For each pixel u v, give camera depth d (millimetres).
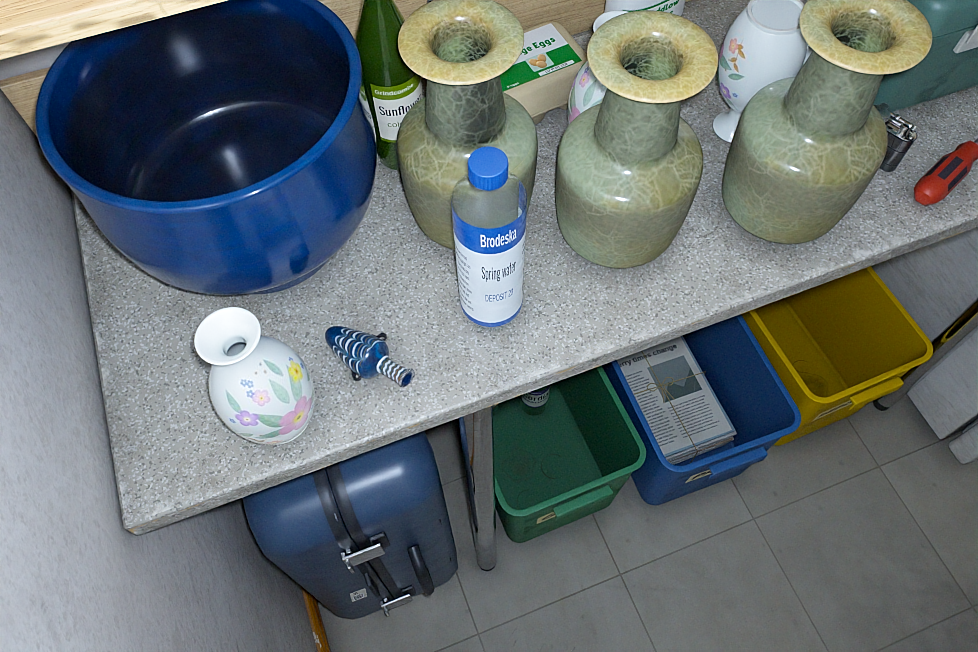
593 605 1512
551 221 857
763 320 1810
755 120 748
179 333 797
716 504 1605
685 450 1575
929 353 1444
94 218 669
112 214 621
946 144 901
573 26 991
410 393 758
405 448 986
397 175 894
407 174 746
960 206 856
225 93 834
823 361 1755
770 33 765
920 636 1472
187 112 827
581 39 999
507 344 783
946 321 1493
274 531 949
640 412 1398
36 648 495
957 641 1467
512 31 651
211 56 796
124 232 645
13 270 664
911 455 1648
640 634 1484
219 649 862
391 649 1480
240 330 622
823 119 698
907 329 1489
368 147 712
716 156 899
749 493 1615
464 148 717
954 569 1531
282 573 1355
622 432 1424
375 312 804
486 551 1387
